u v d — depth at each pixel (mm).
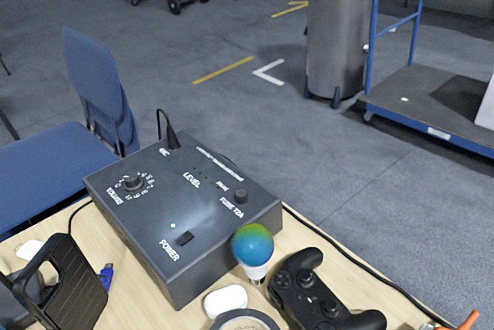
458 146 2067
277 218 607
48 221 706
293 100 2581
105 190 635
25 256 635
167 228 559
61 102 2790
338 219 1727
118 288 584
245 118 2451
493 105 1774
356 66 2289
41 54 3533
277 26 3670
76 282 489
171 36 3669
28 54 3552
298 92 2660
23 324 534
